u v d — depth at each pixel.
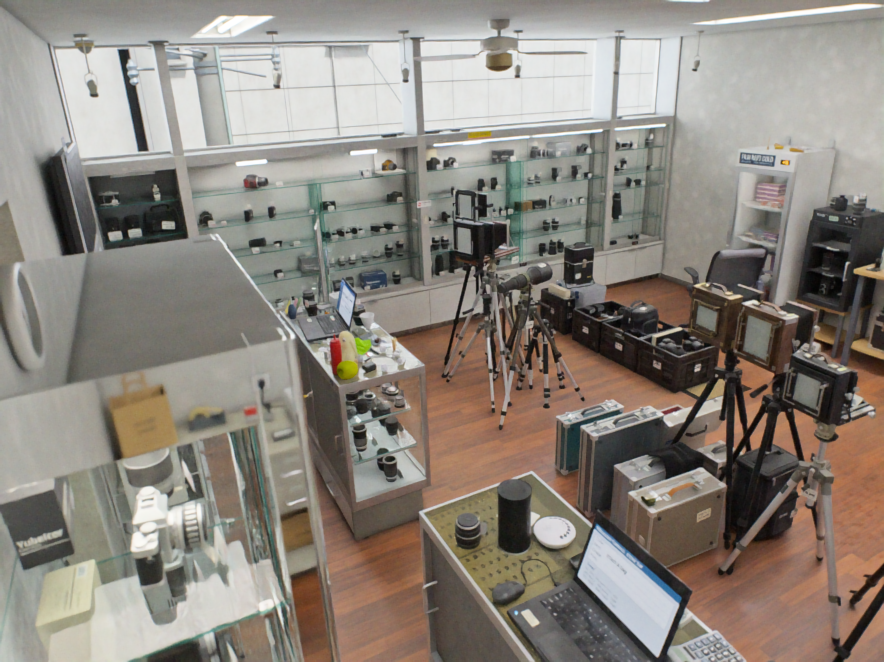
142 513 0.857
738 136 5.830
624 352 4.947
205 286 0.872
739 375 3.057
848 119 4.906
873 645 2.490
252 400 0.684
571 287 5.616
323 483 3.685
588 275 5.690
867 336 5.115
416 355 5.358
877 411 4.185
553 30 4.802
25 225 1.848
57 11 2.493
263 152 4.684
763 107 5.542
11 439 0.583
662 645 1.417
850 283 4.746
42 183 2.389
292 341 0.682
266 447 0.708
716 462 3.342
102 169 4.230
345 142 4.948
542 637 1.515
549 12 3.441
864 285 4.588
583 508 3.327
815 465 2.501
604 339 5.128
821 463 2.502
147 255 1.052
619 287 6.843
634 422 3.218
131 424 0.631
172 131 4.355
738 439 3.943
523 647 1.510
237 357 0.661
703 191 6.320
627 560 1.534
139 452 0.644
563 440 3.588
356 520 3.165
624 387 4.662
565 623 1.551
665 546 2.876
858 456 3.712
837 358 4.971
